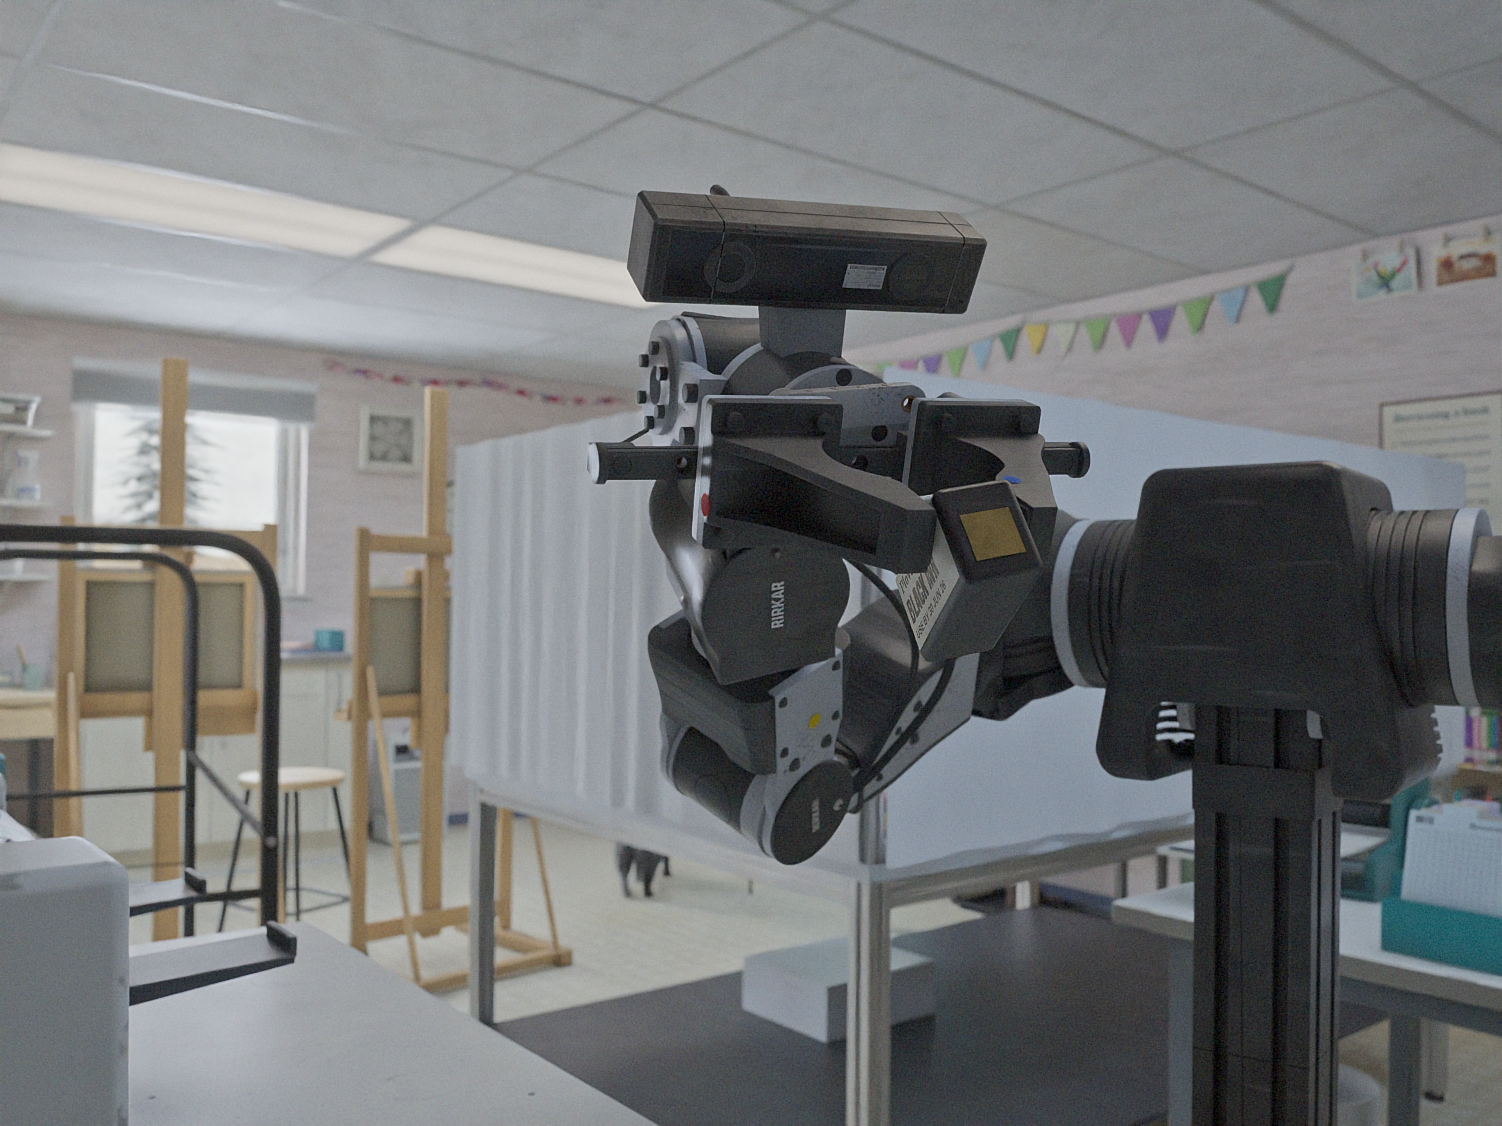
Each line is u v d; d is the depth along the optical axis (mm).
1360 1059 3230
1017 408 417
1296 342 4256
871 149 3304
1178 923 1665
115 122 3117
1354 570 606
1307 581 616
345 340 5844
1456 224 3852
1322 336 4185
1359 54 2668
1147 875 4661
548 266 4526
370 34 2629
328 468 6128
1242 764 662
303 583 6045
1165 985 3100
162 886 842
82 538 1839
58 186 3622
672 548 567
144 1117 654
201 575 3691
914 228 450
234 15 2536
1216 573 643
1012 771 1964
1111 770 677
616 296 4977
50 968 523
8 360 5276
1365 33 2570
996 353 5282
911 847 1813
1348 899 1756
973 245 454
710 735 599
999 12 2513
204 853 5247
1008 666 741
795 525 378
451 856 5732
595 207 3820
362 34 2629
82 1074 529
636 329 5577
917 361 5635
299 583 6089
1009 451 400
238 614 3764
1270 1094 648
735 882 5269
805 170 3473
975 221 3930
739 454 375
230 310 5225
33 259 4411
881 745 643
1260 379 4356
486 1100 687
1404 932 1476
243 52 2714
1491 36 2565
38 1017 520
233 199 3754
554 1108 677
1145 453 2189
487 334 5700
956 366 5442
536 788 2568
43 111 3039
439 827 4129
